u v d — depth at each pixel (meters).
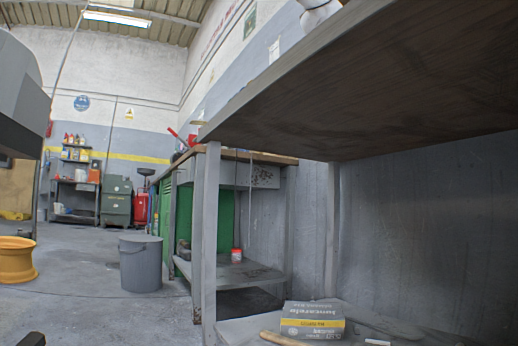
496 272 0.475
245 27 2.429
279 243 1.512
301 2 0.618
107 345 0.700
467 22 0.191
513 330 0.365
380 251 0.882
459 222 0.619
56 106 4.271
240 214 2.055
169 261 1.690
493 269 0.486
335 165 1.084
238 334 0.674
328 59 0.329
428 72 0.319
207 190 0.781
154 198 3.275
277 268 1.500
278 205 1.568
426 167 0.750
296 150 0.913
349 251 1.024
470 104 0.391
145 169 4.675
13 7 3.024
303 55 0.333
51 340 0.593
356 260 0.981
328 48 0.302
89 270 1.572
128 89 5.171
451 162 0.666
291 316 0.683
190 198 1.908
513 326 0.370
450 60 0.274
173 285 1.570
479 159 0.576
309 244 1.266
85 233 3.233
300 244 1.332
